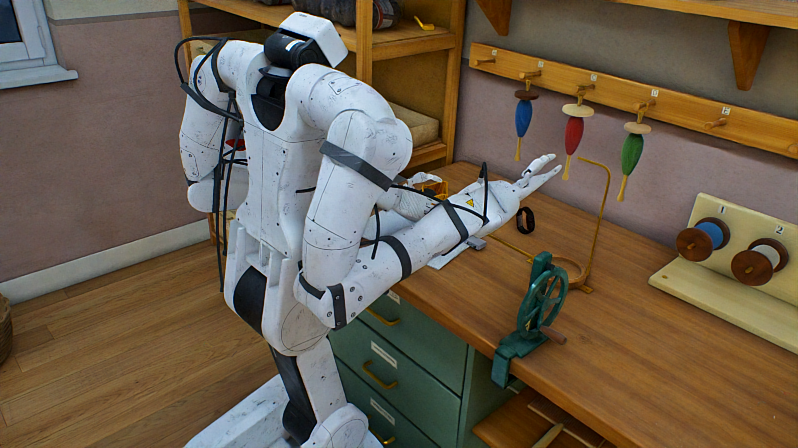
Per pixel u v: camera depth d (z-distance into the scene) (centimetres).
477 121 200.3
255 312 115.1
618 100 155.9
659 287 140.9
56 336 237.0
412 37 180.5
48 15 229.4
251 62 104.4
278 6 220.0
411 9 203.4
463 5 185.8
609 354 120.0
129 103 254.8
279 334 112.0
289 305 111.0
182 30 250.9
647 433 102.3
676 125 146.8
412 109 218.5
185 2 245.8
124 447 191.4
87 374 219.3
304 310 114.4
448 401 147.1
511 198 118.4
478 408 146.5
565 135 163.1
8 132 228.4
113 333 240.0
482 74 192.5
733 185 144.3
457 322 127.5
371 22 163.9
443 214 108.2
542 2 168.2
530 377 115.2
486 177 109.2
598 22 157.5
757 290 138.9
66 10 225.9
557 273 114.9
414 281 140.3
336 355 185.9
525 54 174.3
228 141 276.1
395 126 89.6
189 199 129.1
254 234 114.3
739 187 143.4
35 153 237.5
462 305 132.7
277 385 166.1
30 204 243.6
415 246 104.2
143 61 252.1
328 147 88.9
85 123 245.9
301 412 142.0
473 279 142.0
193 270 281.7
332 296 92.2
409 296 137.7
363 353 172.3
